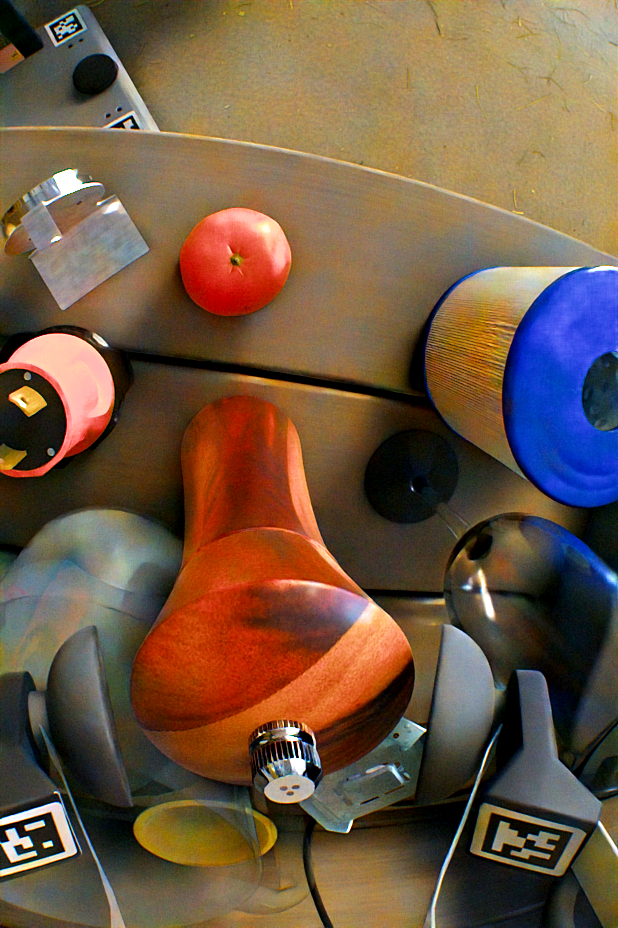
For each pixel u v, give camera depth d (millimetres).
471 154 894
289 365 278
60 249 238
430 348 272
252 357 274
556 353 190
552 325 186
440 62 819
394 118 852
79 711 79
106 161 228
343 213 257
